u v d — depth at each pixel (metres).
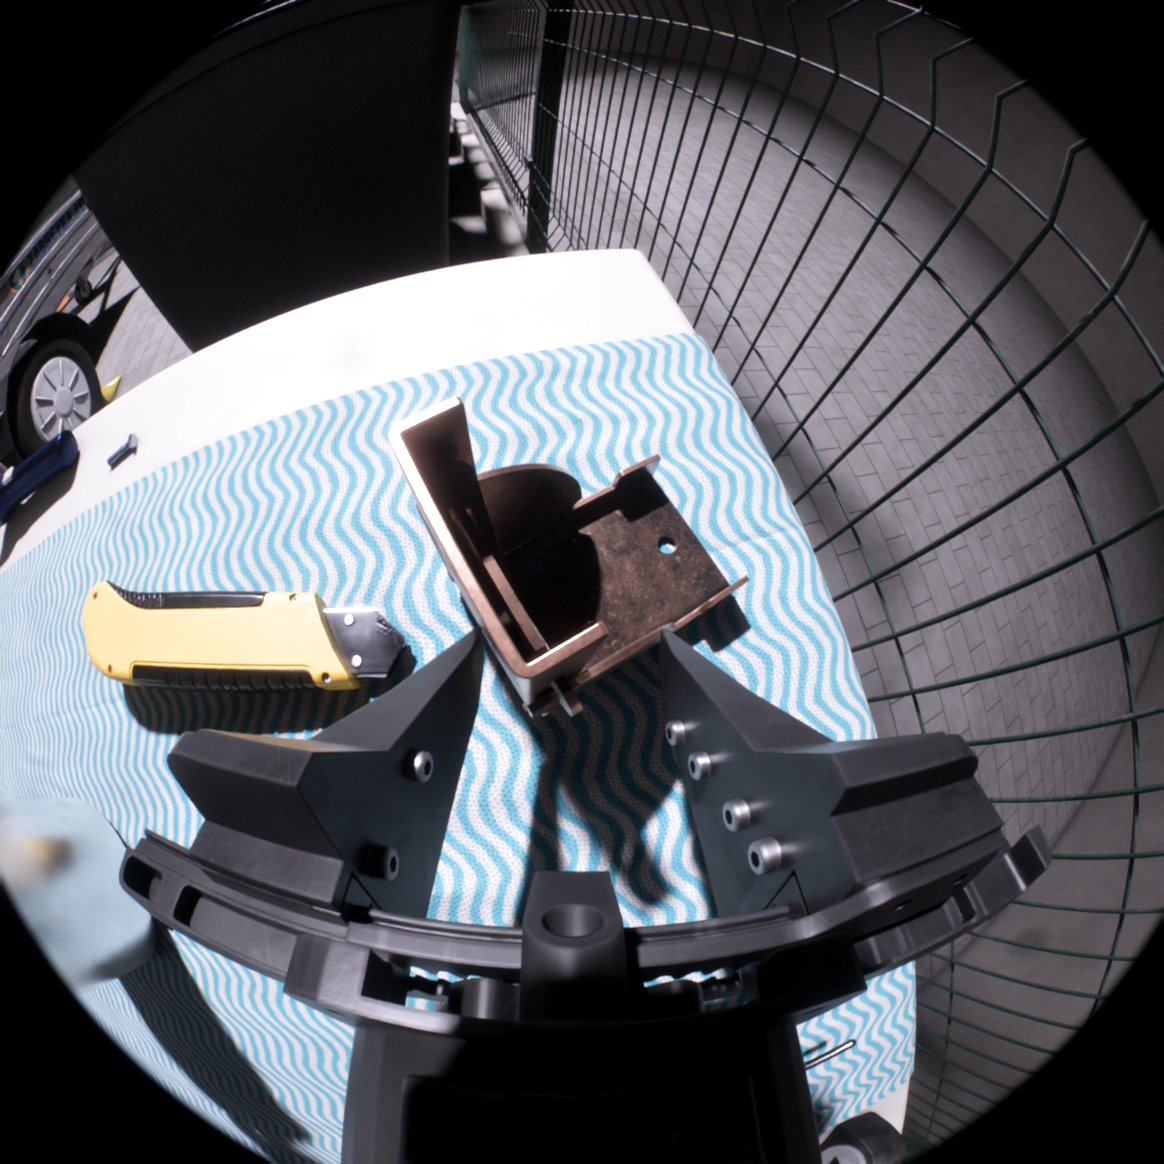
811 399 1.232
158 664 0.123
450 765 0.097
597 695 0.168
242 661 0.133
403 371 0.205
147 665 0.121
